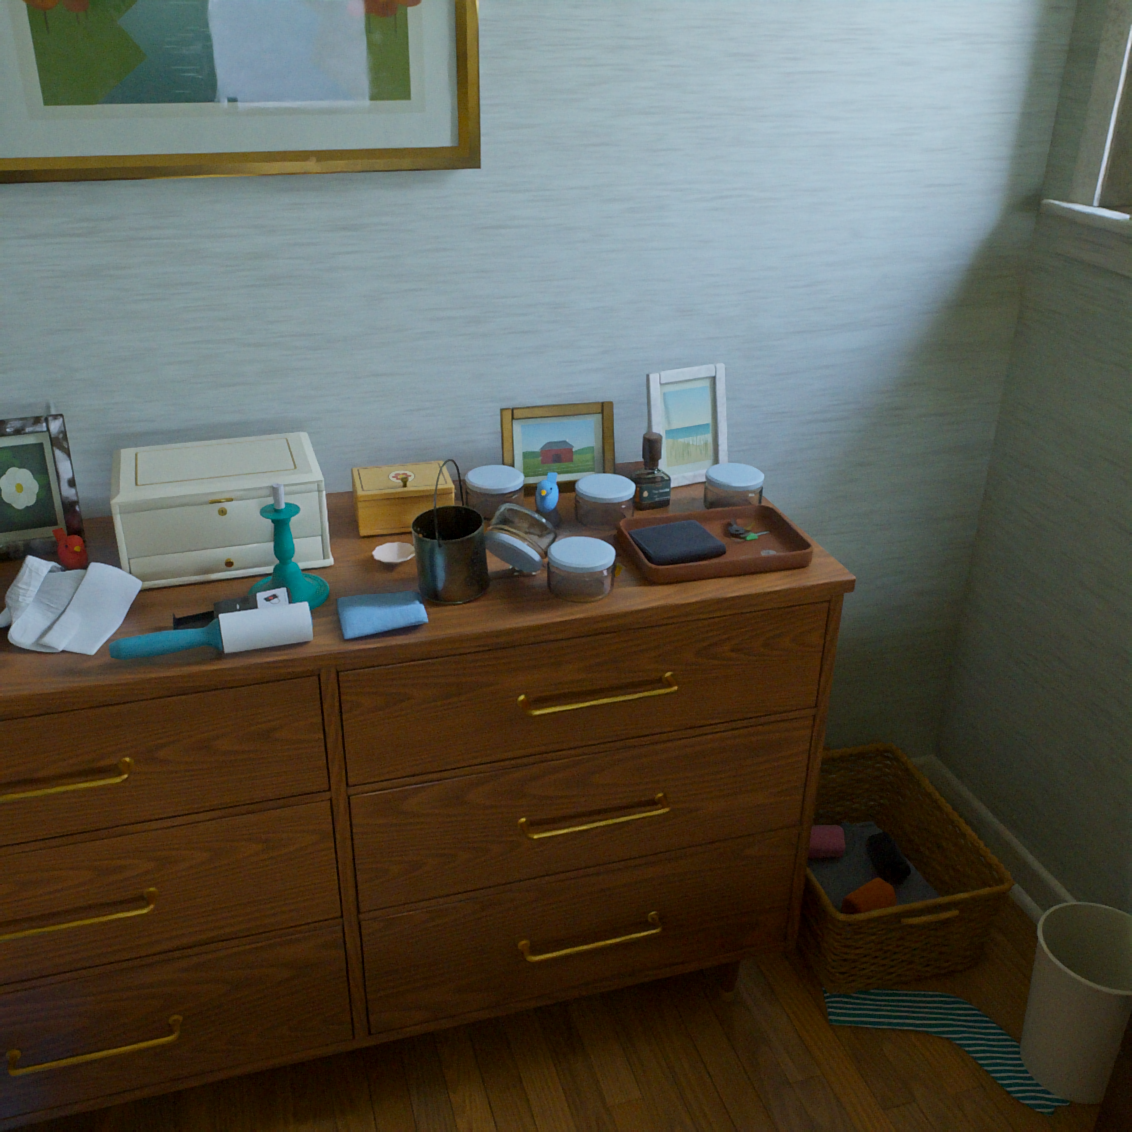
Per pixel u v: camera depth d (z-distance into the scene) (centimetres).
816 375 194.9
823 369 194.8
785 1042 188.3
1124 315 178.0
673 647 153.3
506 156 164.3
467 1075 181.8
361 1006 164.9
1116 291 178.9
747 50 167.7
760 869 176.7
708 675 157.1
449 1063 183.7
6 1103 153.9
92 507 168.8
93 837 140.1
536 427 175.9
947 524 217.4
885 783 230.3
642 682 154.3
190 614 144.3
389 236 164.4
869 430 202.9
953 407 206.0
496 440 182.9
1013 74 181.5
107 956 148.3
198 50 145.6
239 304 162.4
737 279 183.0
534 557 148.1
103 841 140.7
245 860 148.1
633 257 176.4
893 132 179.9
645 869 169.6
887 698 232.5
